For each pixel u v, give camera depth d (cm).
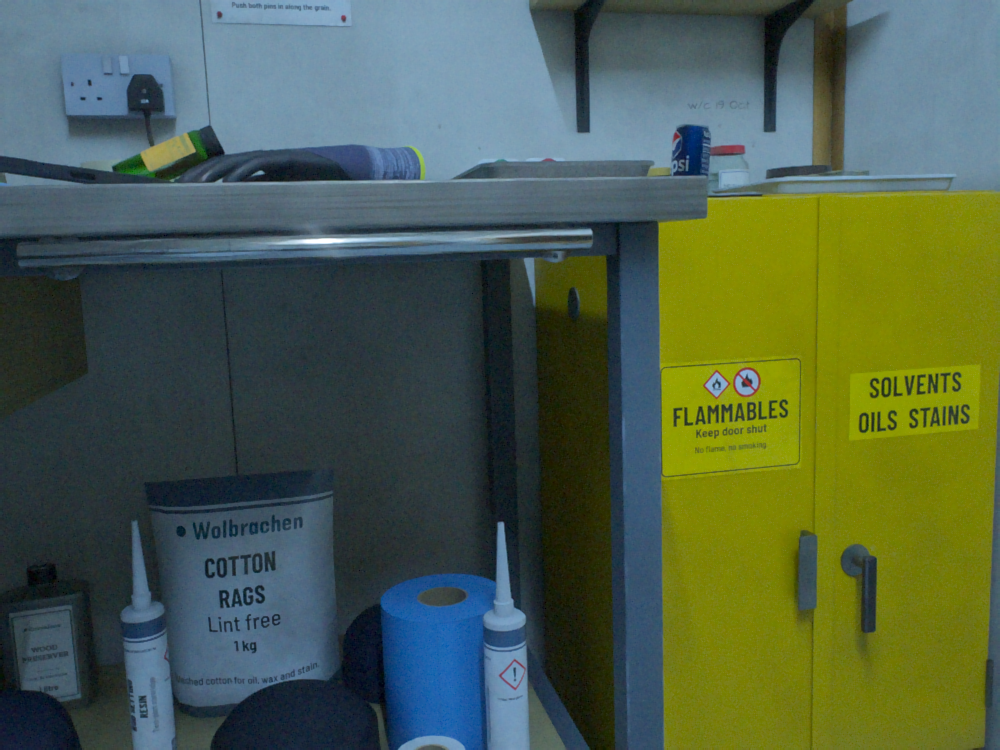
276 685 107.0
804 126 157.6
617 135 149.8
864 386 115.3
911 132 138.7
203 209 68.5
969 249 116.4
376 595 150.1
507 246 71.6
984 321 118.4
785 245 110.2
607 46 147.5
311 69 137.1
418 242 69.8
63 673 122.5
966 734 126.4
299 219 70.3
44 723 103.8
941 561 121.6
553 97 146.4
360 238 68.9
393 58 139.7
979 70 124.4
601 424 119.8
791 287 111.1
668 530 111.4
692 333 108.7
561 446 139.6
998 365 119.8
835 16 155.3
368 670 122.2
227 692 120.2
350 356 144.0
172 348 137.5
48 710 105.8
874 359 115.2
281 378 141.9
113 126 131.6
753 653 116.5
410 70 140.5
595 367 120.8
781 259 110.3
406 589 113.6
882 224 113.0
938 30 131.7
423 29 140.2
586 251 80.8
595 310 119.2
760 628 116.3
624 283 81.6
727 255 108.5
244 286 138.8
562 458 139.4
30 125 129.1
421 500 149.8
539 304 146.9
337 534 147.2
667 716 114.7
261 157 80.9
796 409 113.4
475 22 142.0
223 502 121.2
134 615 102.7
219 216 68.9
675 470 110.5
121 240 65.6
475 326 148.2
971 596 123.6
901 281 114.7
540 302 146.2
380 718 118.3
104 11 129.4
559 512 143.2
